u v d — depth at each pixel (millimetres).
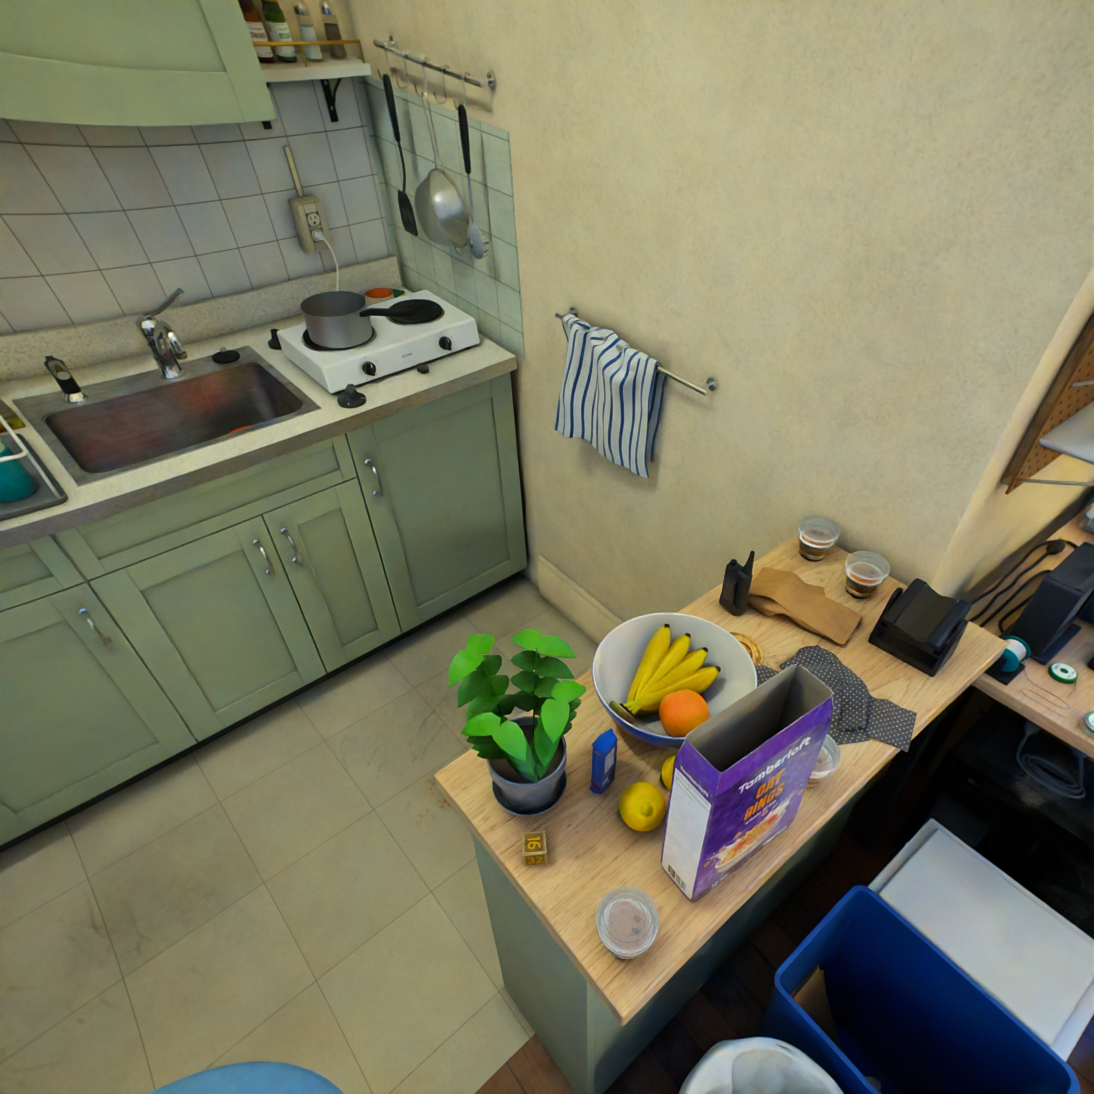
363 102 2052
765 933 1809
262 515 1827
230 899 1874
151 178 1855
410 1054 1632
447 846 1964
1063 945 1385
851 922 1457
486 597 2649
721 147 1277
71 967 1785
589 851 990
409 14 1767
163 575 1748
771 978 1738
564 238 1686
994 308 1064
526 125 1620
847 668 1217
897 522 1344
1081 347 1100
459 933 1806
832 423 1352
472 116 1746
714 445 1613
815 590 1354
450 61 1724
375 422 1890
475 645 884
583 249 1654
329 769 2135
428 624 2544
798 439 1428
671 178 1384
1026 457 1212
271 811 2043
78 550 1601
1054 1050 1287
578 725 1136
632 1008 860
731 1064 1228
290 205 2046
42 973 1783
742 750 920
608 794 1051
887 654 1245
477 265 2009
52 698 1758
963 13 974
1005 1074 1316
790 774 869
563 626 2544
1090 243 961
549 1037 1531
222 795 2080
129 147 1811
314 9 1908
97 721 1861
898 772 1729
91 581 1653
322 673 2247
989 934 1391
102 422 1846
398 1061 1624
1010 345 1069
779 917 1836
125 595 1717
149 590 1755
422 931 1810
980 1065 1356
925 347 1159
